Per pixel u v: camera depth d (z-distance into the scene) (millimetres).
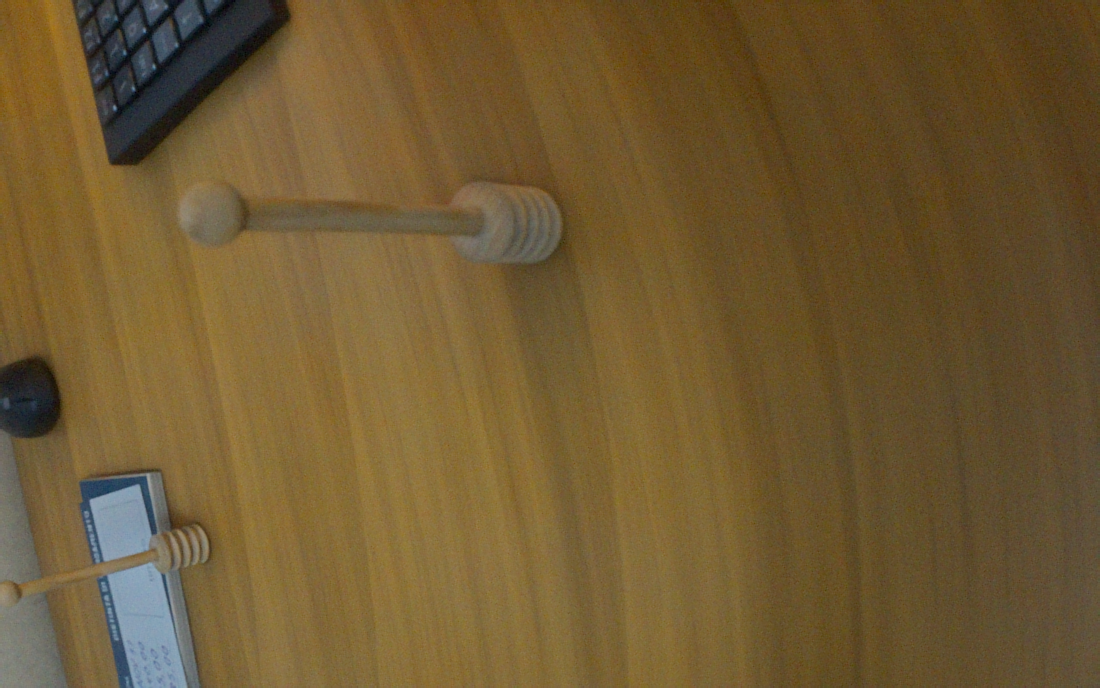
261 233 273
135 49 295
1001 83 56
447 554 221
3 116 504
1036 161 54
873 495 101
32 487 615
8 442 648
